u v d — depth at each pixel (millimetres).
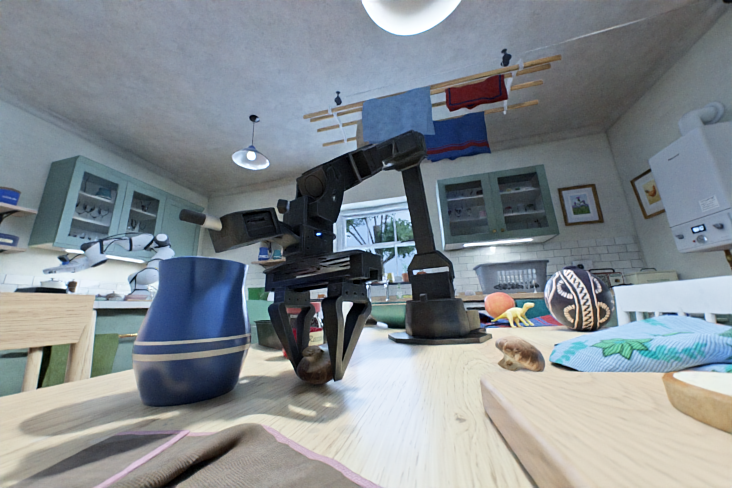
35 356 383
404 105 1770
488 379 170
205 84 2071
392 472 114
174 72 1959
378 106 1809
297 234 262
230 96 2195
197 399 213
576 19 1689
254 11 1580
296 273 322
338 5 1564
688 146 1638
